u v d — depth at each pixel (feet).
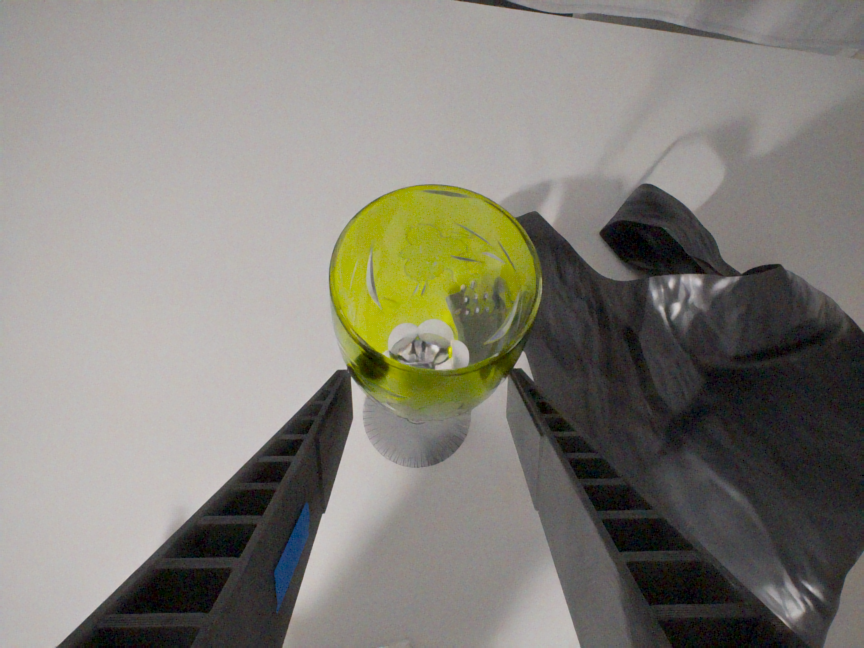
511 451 1.026
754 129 1.401
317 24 1.425
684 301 1.089
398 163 1.269
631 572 0.250
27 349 1.029
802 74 1.497
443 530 0.961
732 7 1.458
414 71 1.387
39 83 1.278
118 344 1.047
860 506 0.773
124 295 1.087
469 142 1.310
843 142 1.408
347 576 0.920
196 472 0.967
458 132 1.320
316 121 1.298
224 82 1.323
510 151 1.309
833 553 0.764
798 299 1.017
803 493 0.826
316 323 1.096
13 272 1.087
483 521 0.972
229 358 1.053
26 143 1.209
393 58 1.399
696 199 1.297
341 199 1.217
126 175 1.197
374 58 1.394
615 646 0.243
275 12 1.430
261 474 0.351
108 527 0.921
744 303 1.031
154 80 1.308
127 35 1.358
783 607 0.800
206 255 1.136
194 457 0.976
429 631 0.898
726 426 0.972
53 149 1.209
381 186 1.240
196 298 1.097
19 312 1.056
